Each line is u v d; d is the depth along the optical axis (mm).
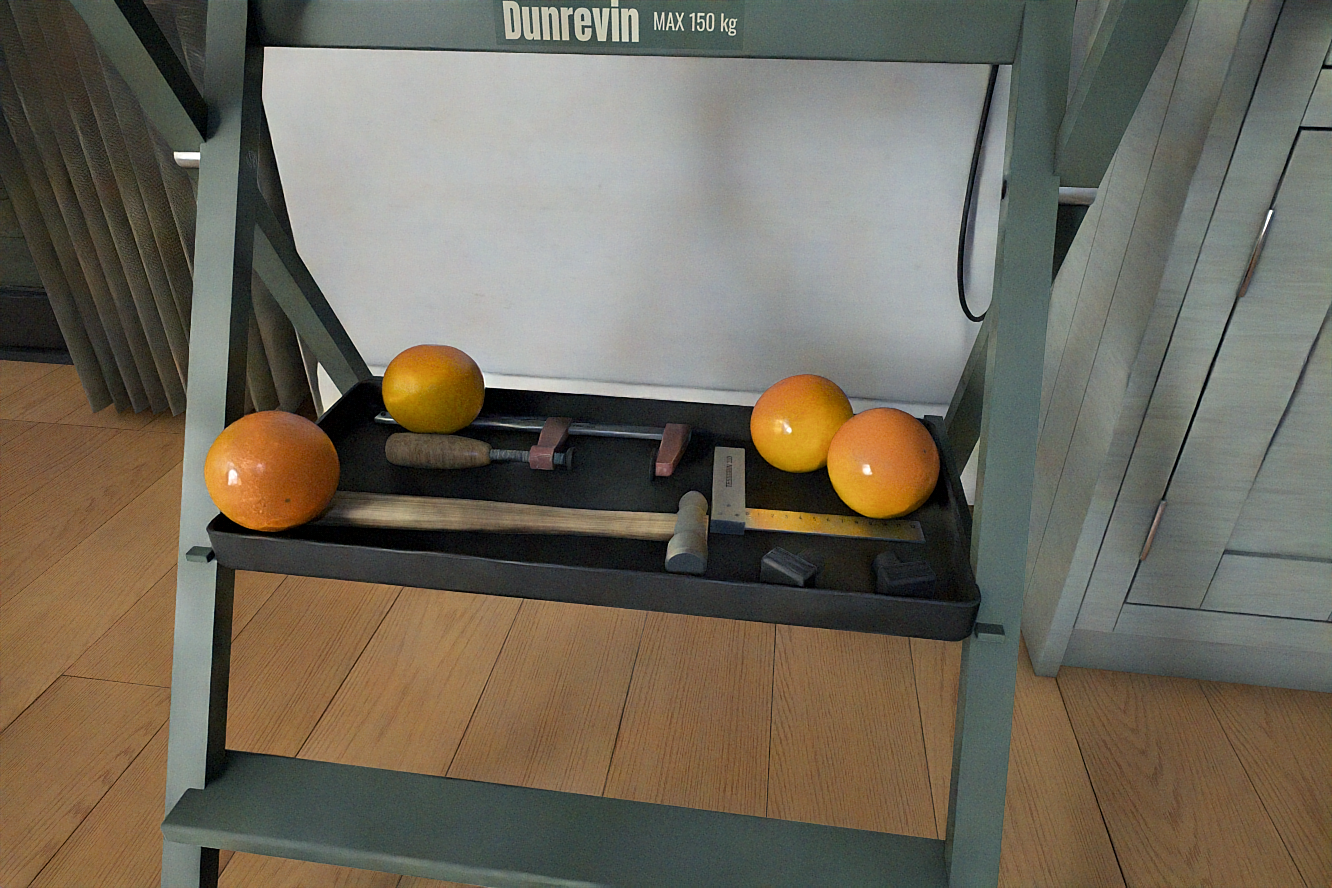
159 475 1206
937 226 992
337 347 737
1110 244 770
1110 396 743
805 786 765
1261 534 772
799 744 806
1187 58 646
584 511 578
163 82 514
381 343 1178
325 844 530
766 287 1059
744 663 897
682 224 1033
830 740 810
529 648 914
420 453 644
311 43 558
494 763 784
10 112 1102
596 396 710
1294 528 765
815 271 1040
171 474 1209
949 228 991
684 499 597
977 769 505
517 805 556
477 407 668
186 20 1032
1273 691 869
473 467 653
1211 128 603
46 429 1318
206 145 552
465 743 804
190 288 1230
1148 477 750
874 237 1009
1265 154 607
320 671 882
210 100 551
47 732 811
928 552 574
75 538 1076
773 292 1061
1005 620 501
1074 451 821
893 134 948
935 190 972
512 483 644
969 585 509
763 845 532
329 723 823
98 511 1128
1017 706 849
